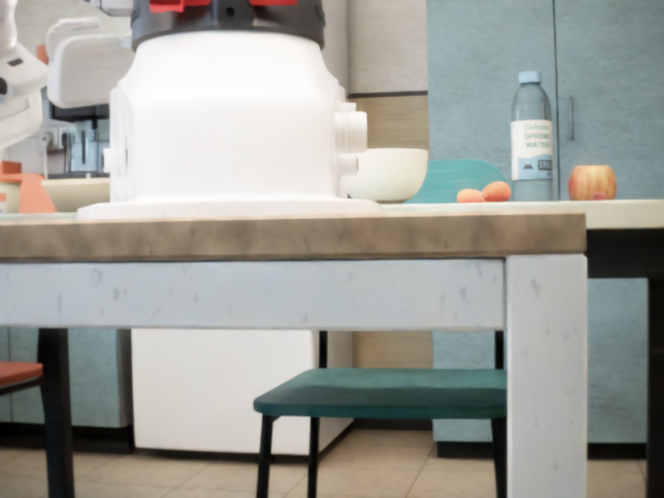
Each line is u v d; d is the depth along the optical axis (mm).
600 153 3009
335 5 3432
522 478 359
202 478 2945
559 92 3032
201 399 3132
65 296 397
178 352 3145
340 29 3507
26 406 3272
